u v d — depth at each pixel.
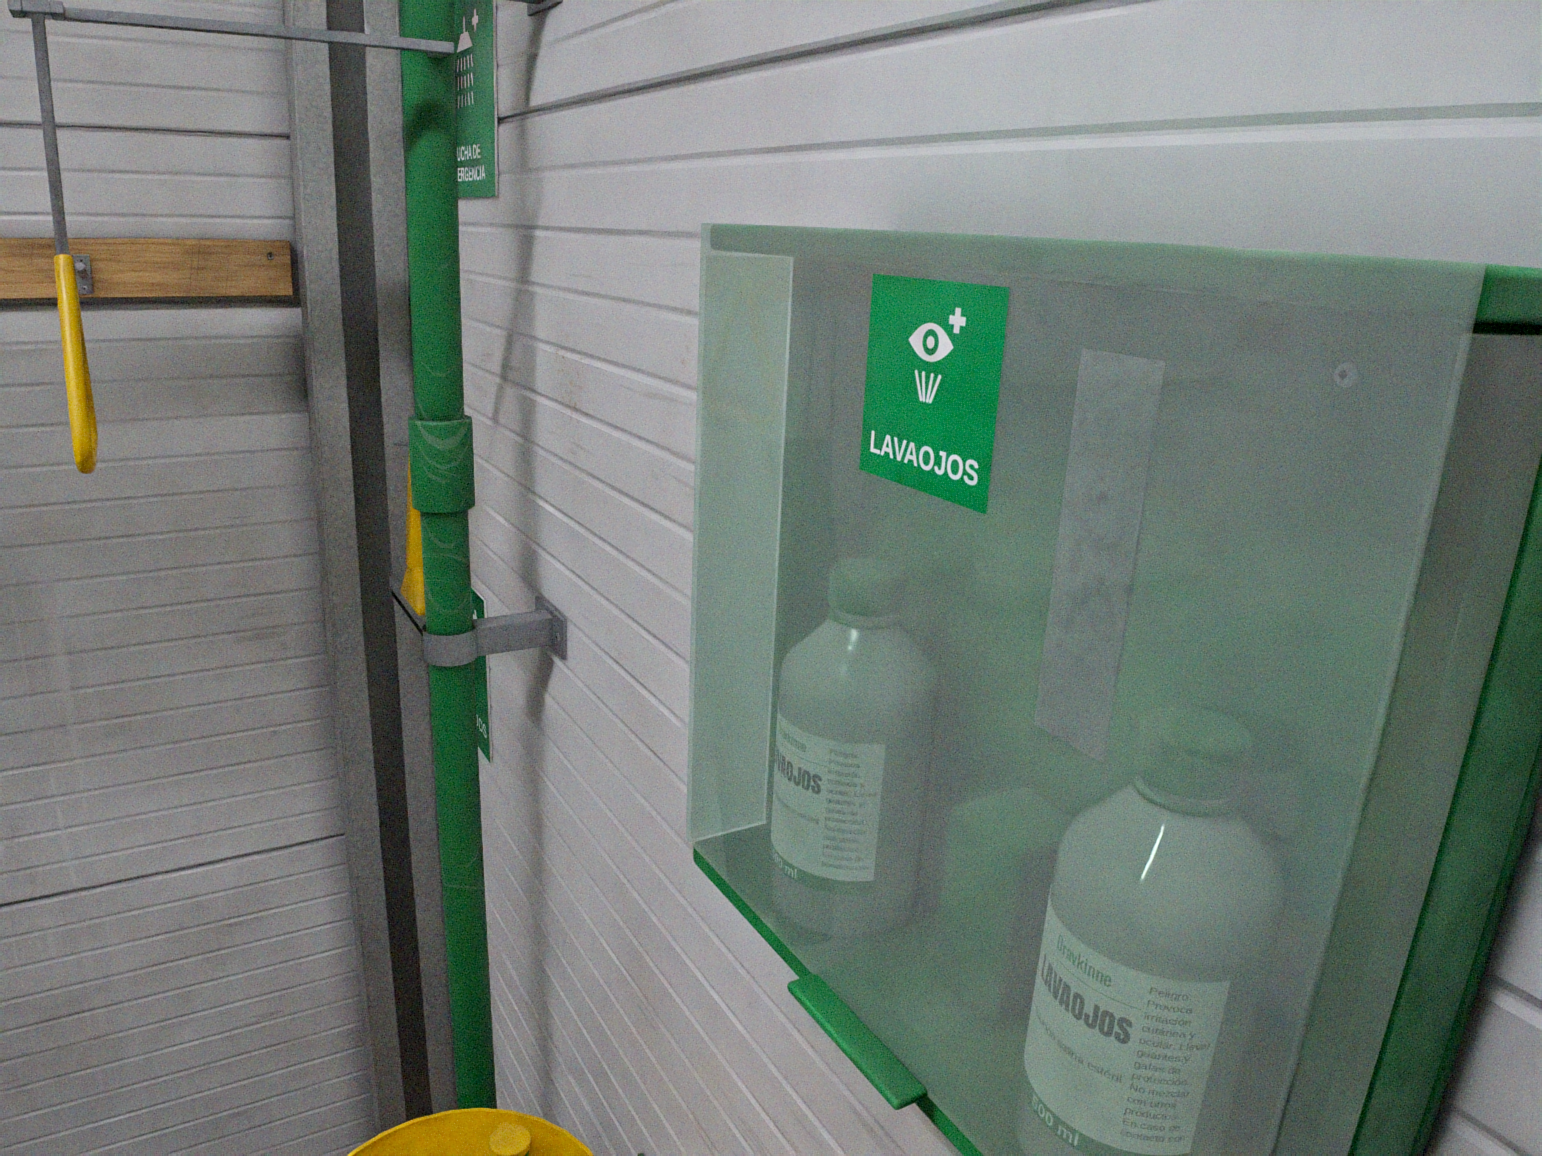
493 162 1.045
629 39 0.762
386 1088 1.742
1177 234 0.390
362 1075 1.781
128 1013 1.551
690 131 0.700
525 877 1.257
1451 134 0.303
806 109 0.584
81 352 0.713
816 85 0.573
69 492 1.329
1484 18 0.291
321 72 1.287
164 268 1.298
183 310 1.338
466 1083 1.144
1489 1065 0.323
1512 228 0.292
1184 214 0.386
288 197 1.361
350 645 1.508
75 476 1.328
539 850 1.194
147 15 0.708
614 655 0.924
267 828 1.582
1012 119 0.454
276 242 1.354
